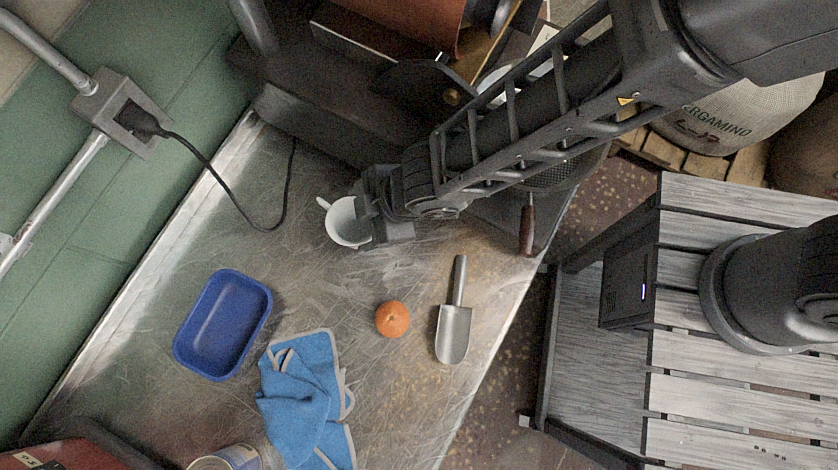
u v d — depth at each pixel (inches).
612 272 42.66
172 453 29.24
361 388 30.18
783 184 59.40
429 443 29.29
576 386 54.78
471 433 59.47
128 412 29.88
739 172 62.14
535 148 14.97
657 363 29.67
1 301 23.27
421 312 31.37
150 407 29.95
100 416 29.82
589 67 12.82
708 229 31.88
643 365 55.31
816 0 8.33
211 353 30.64
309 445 28.38
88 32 20.84
